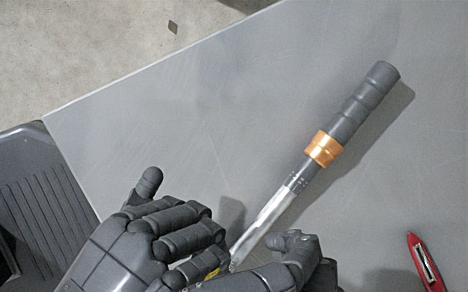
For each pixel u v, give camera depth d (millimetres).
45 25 1157
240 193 378
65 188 973
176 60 357
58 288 236
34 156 956
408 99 387
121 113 356
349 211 393
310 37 369
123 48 1190
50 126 350
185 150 367
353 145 385
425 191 400
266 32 363
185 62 358
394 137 390
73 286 228
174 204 286
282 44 366
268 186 380
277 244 251
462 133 398
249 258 386
